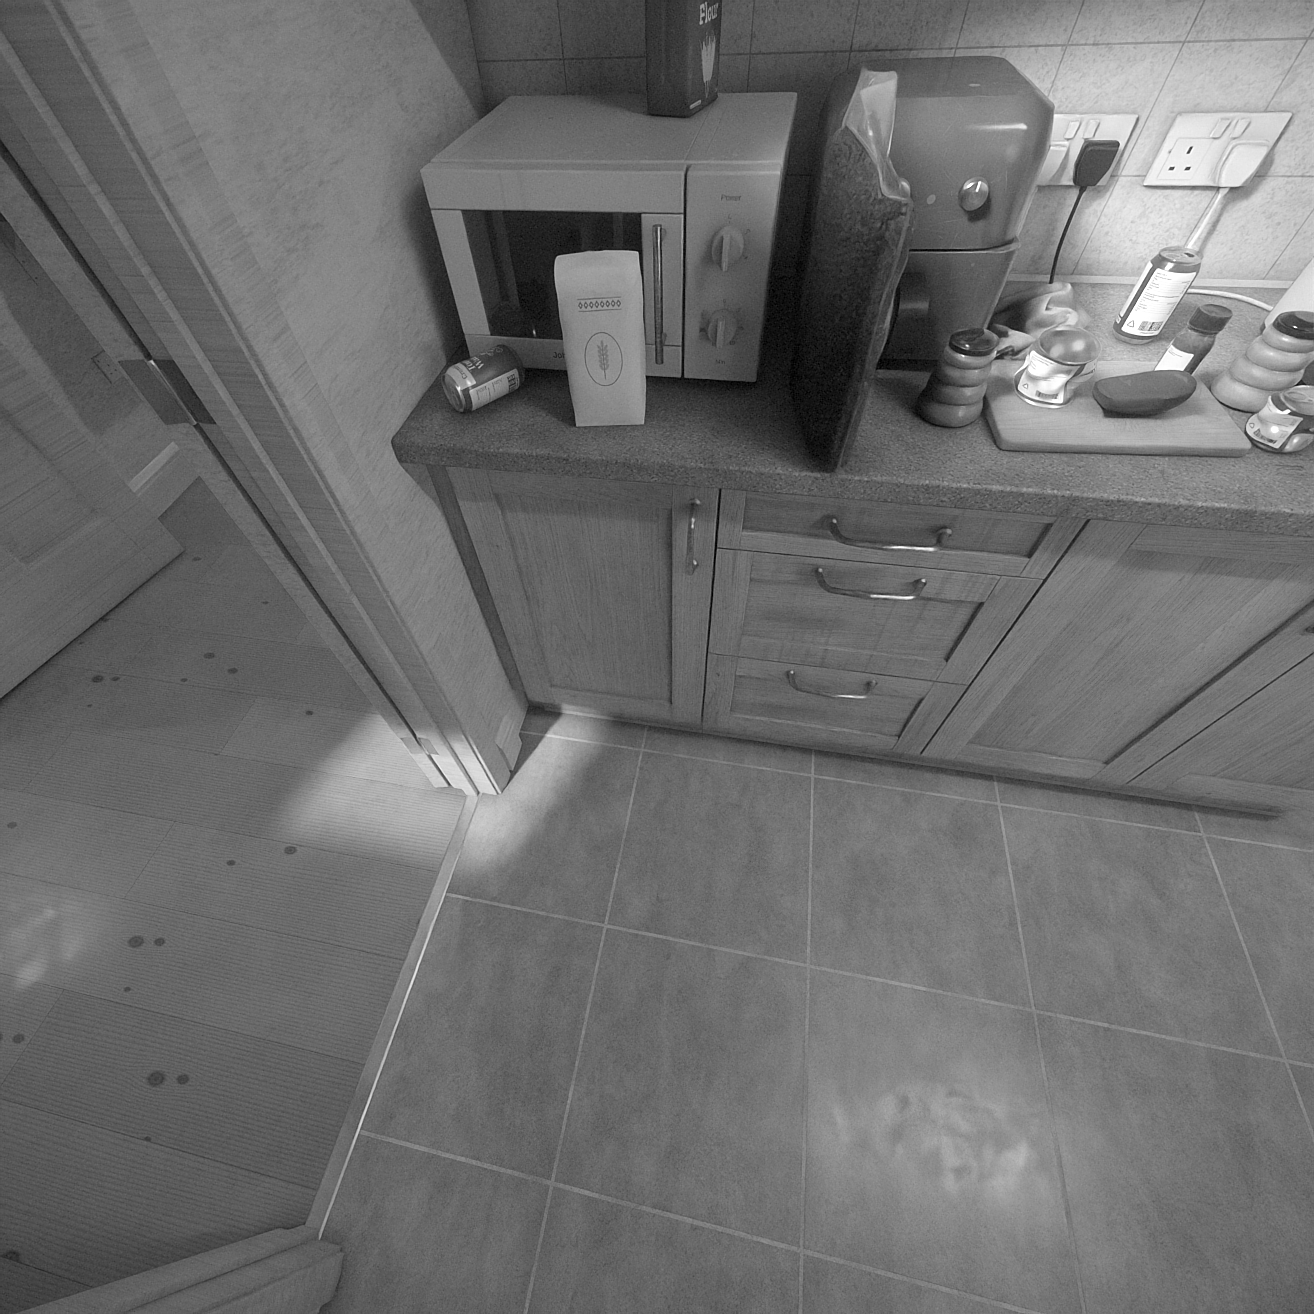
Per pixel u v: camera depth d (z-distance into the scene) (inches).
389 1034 48.22
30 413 64.65
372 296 31.89
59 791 62.80
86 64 17.86
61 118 18.94
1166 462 30.28
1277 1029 45.61
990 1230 39.94
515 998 49.39
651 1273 39.54
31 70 18.06
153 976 51.76
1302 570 32.31
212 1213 42.41
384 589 36.19
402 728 51.09
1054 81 34.94
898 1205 40.88
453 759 53.59
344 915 53.96
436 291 37.86
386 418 34.41
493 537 41.88
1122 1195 40.62
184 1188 43.29
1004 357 35.89
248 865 57.12
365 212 30.54
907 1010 47.53
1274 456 30.14
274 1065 47.47
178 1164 44.12
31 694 70.55
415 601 38.91
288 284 26.26
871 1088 44.72
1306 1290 37.65
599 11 36.22
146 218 20.94
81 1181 43.82
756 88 37.60
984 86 28.13
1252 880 51.91
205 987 51.04
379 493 34.65
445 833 58.01
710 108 34.12
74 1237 42.02
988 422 32.88
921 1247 39.63
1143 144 36.30
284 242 25.77
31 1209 43.03
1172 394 30.08
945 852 54.60
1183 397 30.15
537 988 49.74
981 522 33.76
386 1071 46.86
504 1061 46.86
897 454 31.74
